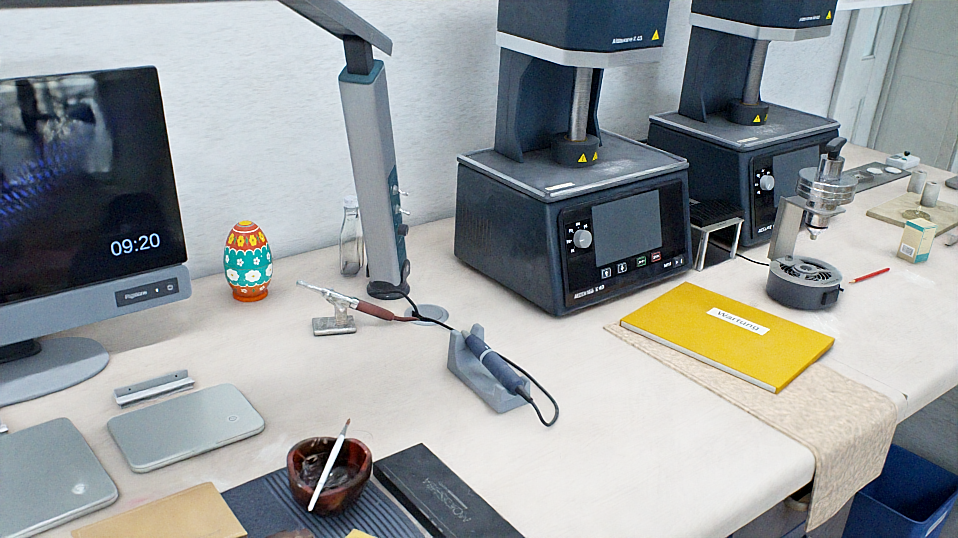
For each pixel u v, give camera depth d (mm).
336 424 1240
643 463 1198
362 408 1279
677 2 2180
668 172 1664
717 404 1340
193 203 1569
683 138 1926
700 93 1960
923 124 3650
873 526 2169
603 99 2145
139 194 1285
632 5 1447
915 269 1846
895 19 3601
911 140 3706
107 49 1377
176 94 1474
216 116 1534
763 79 2544
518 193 1539
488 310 1576
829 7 1832
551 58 1490
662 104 2296
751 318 1563
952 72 3513
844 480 1313
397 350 1433
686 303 1602
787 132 1938
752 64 1943
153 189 1296
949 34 3485
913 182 2280
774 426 1289
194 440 1169
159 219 1312
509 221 1576
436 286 1652
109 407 1248
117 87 1230
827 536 1481
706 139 1875
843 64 2762
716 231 1915
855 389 1393
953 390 2233
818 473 1247
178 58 1453
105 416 1228
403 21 1700
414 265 1730
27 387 1266
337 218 1780
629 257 1623
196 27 1452
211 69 1496
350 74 1303
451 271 1714
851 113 3680
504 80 1618
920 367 1475
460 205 1686
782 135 1896
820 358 1484
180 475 1123
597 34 1443
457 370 1364
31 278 1219
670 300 1610
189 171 1541
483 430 1246
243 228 1504
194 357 1380
